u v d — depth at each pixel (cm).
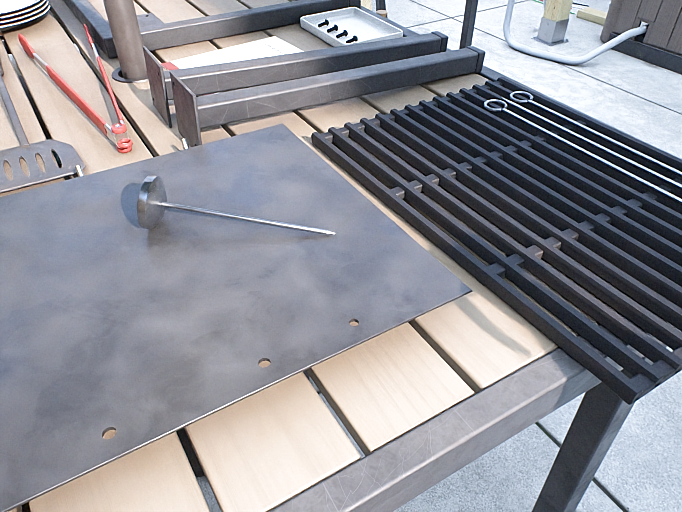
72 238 47.4
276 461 35.4
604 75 259.4
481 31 304.9
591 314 44.4
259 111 66.4
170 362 37.3
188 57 86.0
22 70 82.2
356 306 41.3
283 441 36.5
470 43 159.4
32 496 30.6
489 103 70.9
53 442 32.9
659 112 230.8
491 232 51.1
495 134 65.2
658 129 219.9
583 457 80.2
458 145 64.5
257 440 36.5
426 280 43.4
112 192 52.7
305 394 39.2
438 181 58.6
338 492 33.8
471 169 60.5
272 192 52.7
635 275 47.8
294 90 67.3
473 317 44.9
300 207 50.9
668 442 117.2
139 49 78.5
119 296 42.1
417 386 39.8
